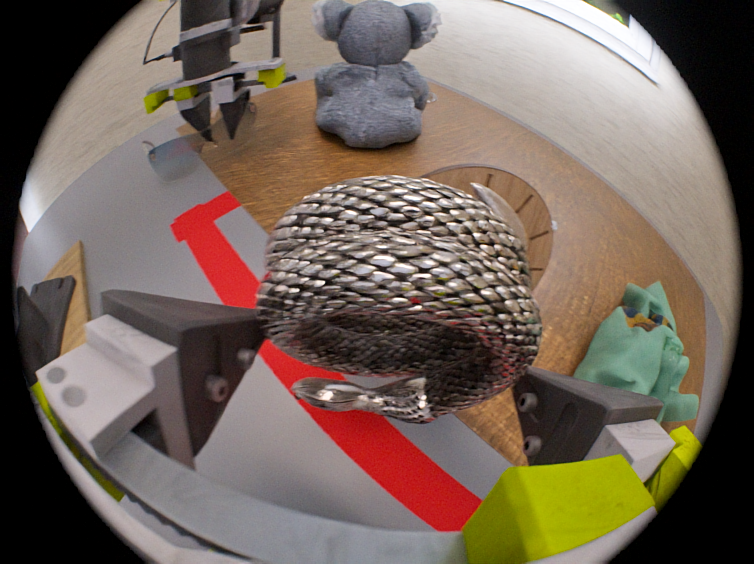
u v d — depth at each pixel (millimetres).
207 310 66
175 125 382
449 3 580
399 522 135
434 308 54
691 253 433
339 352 102
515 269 69
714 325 251
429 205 61
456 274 52
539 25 457
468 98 518
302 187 290
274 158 319
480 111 479
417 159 341
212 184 288
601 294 251
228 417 161
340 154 332
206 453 144
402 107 308
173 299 65
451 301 53
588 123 544
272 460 150
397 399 100
